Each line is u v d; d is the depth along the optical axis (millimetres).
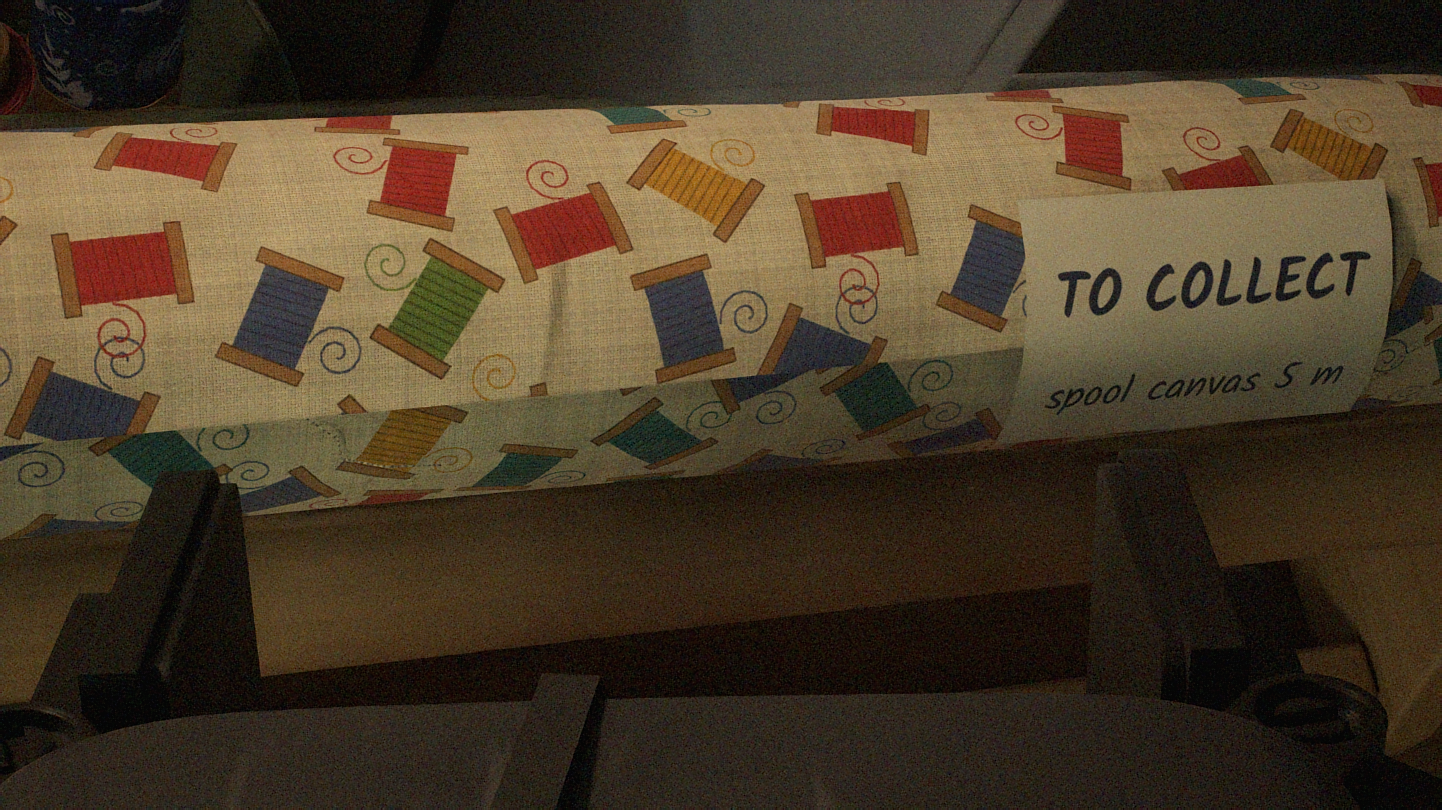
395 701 653
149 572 226
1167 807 171
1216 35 859
